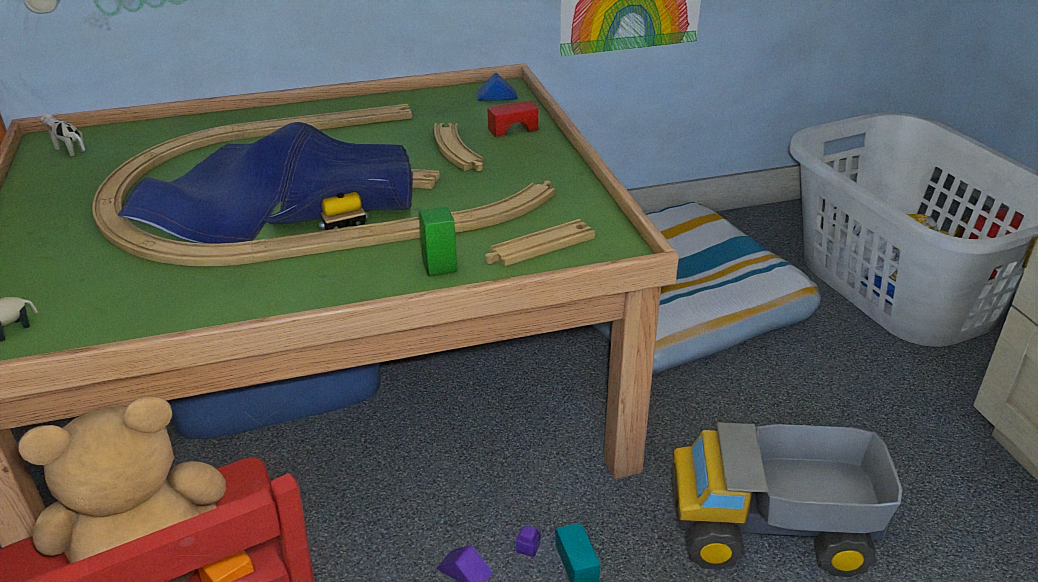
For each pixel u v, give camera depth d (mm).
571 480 1421
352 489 1408
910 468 1437
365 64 1700
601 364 1656
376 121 1583
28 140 1534
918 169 1915
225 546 696
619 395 1323
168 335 1048
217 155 1474
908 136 1912
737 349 1689
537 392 1593
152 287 1168
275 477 1430
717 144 2023
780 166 2106
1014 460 1450
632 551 1307
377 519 1359
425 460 1459
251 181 1360
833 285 1842
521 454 1468
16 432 1518
